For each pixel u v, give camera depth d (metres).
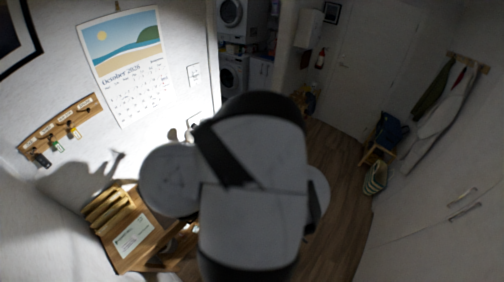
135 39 0.432
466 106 0.502
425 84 1.156
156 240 0.572
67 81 0.309
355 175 1.782
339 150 2.077
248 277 0.093
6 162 0.175
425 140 0.876
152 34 0.471
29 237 0.158
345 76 1.854
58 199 0.389
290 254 0.110
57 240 0.265
